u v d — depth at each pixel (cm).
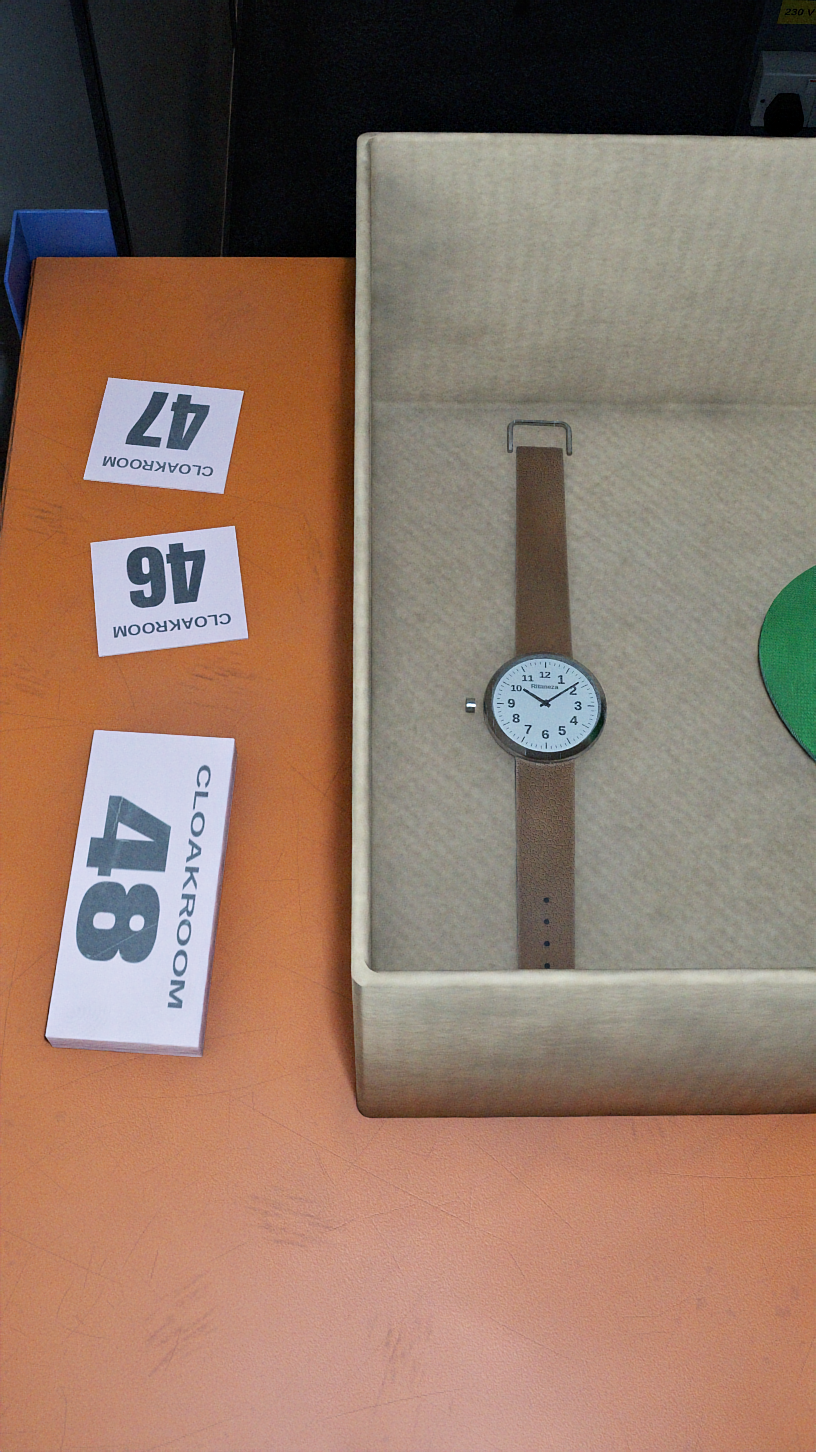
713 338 55.7
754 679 54.0
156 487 57.4
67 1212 46.3
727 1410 44.2
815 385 58.0
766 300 53.9
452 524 56.5
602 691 52.7
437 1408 44.1
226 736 53.1
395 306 54.1
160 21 157.3
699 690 53.8
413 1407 44.1
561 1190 46.8
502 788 52.1
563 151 48.0
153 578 55.7
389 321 54.7
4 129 91.2
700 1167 47.2
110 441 58.2
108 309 61.0
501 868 50.8
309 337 60.6
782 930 50.1
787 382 57.8
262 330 60.7
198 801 50.8
